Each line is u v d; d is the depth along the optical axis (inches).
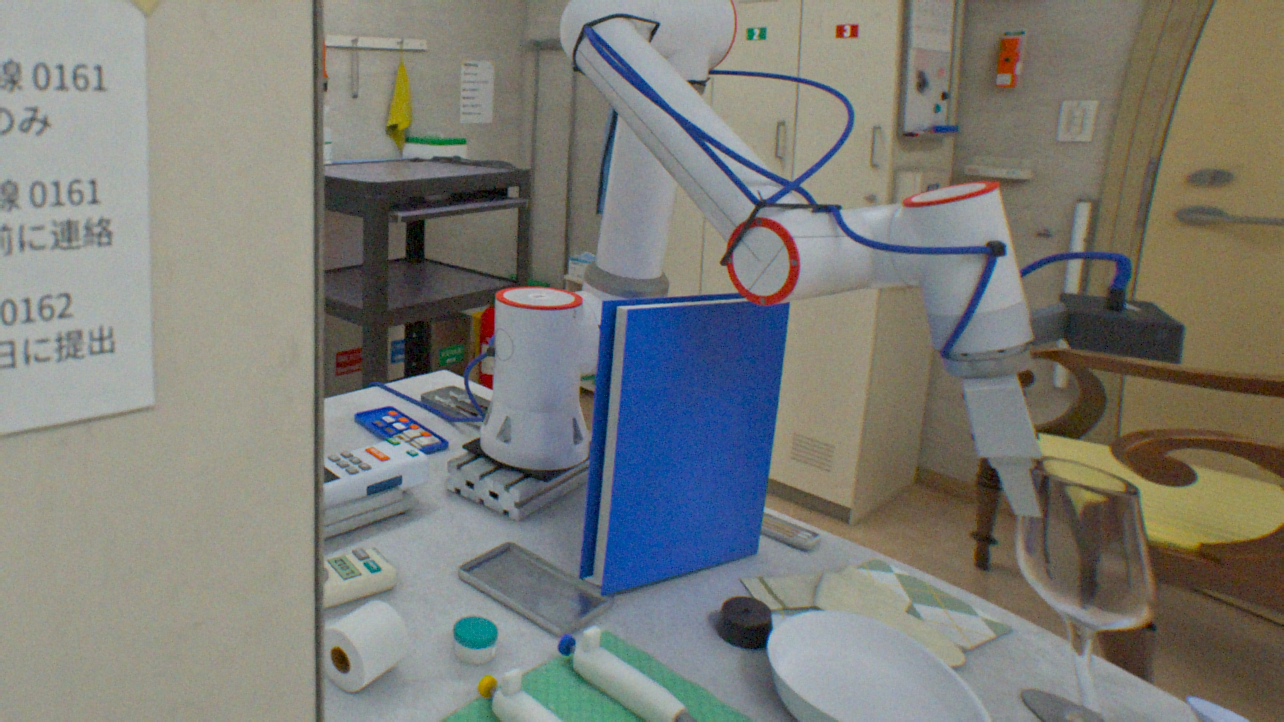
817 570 35.66
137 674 16.26
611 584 33.78
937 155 98.35
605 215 44.66
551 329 42.03
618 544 33.66
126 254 15.16
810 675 28.61
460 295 102.40
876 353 94.24
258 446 17.25
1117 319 24.84
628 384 32.84
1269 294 83.83
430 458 47.80
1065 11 91.24
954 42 96.38
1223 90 84.19
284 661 18.27
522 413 42.88
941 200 26.71
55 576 15.10
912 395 102.71
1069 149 91.61
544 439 42.43
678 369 33.84
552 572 36.11
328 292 104.75
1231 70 83.93
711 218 31.61
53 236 14.38
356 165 114.47
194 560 16.71
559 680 28.98
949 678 26.92
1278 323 83.83
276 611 17.99
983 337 26.50
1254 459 64.45
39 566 14.91
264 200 16.65
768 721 26.77
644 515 34.05
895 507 100.95
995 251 25.85
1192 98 85.21
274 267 16.96
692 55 40.35
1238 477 77.73
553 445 42.41
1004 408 25.88
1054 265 93.40
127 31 14.70
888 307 94.64
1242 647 83.79
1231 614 87.98
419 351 128.23
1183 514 69.61
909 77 90.04
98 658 15.75
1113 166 88.78
